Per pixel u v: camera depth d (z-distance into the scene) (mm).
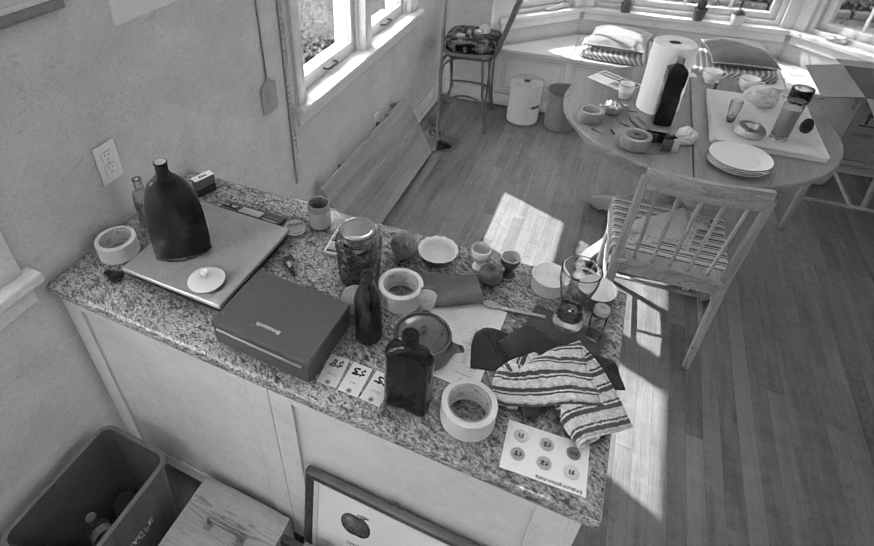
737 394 2073
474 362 1159
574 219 2968
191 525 1547
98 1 1341
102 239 1464
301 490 1433
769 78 3264
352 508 1296
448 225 2954
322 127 2601
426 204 3112
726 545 1656
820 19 3369
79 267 1434
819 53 3351
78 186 1414
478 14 3817
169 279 1334
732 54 3310
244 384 1260
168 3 1549
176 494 1821
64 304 1459
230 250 1417
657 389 2100
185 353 1291
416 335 962
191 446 1642
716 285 1953
